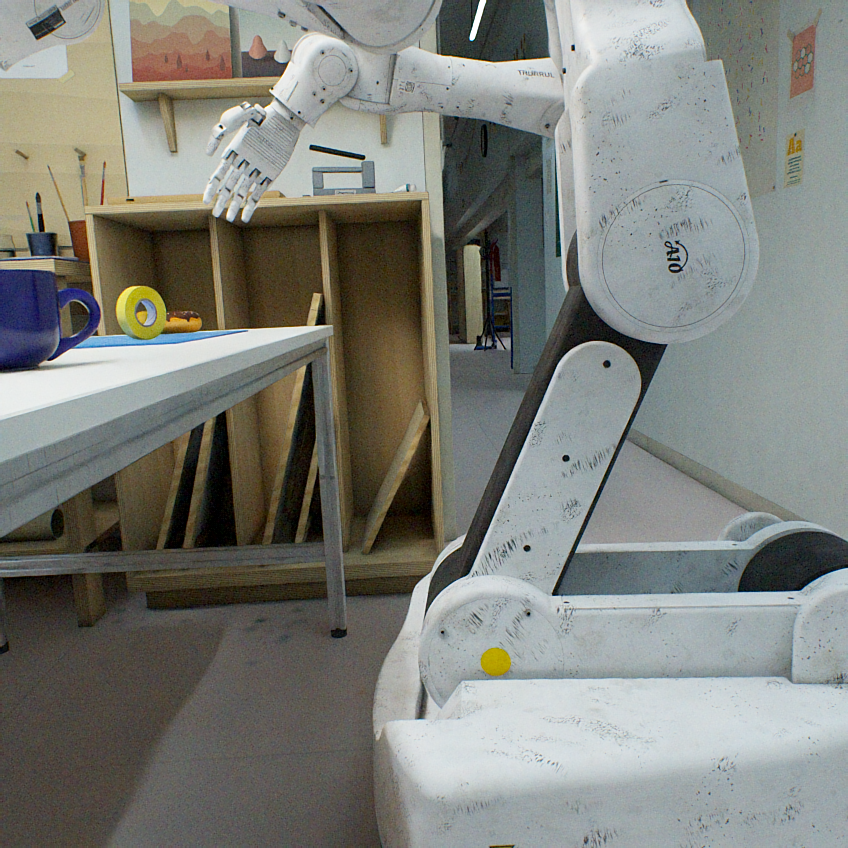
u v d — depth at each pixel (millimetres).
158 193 2223
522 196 7317
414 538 2134
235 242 2121
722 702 692
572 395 749
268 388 2310
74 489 431
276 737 1359
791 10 2162
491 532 777
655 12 689
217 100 2189
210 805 1180
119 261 1947
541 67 1150
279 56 2126
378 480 2368
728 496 2735
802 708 676
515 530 775
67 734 1401
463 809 600
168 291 2254
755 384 2498
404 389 2327
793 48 2160
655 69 665
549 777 609
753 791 622
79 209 2208
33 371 628
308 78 1046
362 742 1331
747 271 688
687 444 3121
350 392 2322
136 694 1536
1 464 358
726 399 2726
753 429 2529
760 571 852
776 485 2393
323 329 1518
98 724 1430
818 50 2039
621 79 669
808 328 2160
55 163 2186
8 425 347
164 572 1951
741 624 740
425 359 2094
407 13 570
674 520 2527
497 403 5533
